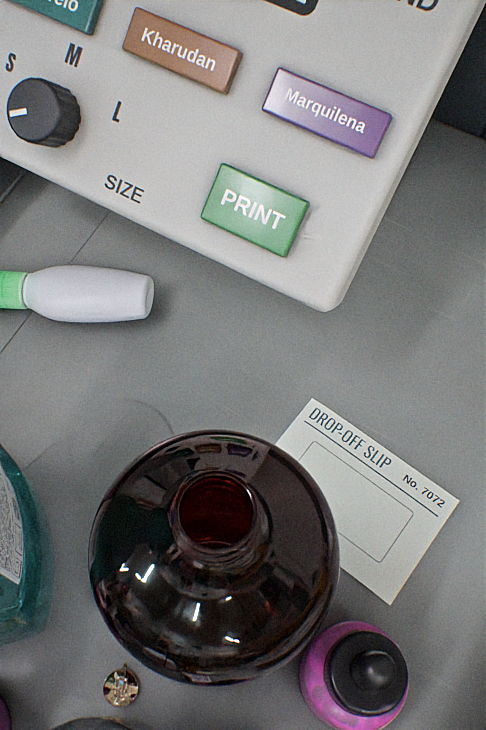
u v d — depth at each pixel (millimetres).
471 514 422
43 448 431
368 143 320
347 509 419
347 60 323
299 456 432
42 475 424
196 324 468
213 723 373
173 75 347
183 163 354
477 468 433
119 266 484
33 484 422
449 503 422
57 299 439
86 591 398
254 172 345
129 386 449
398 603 400
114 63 354
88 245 491
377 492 424
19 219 498
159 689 379
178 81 347
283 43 330
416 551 412
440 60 313
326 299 347
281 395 449
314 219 341
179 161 354
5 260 484
